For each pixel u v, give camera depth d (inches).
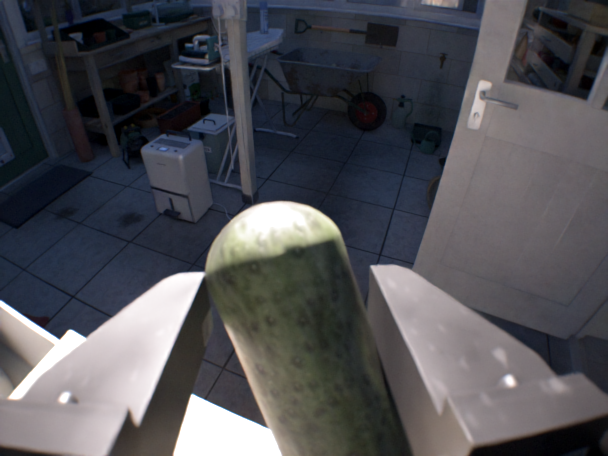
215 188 93.84
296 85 114.56
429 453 2.82
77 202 88.53
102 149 112.08
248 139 77.00
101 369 3.20
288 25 123.52
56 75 94.73
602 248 44.82
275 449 14.63
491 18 35.94
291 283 4.30
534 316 57.42
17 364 30.43
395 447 4.51
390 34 112.36
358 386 4.42
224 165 98.38
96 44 87.67
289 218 4.62
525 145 42.60
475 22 101.36
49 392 2.85
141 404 2.80
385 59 118.75
